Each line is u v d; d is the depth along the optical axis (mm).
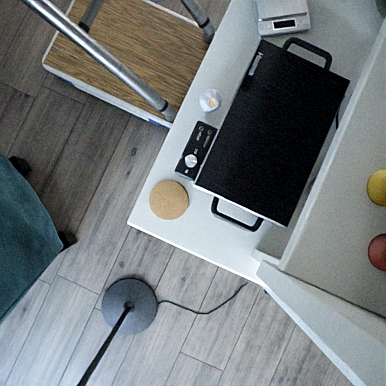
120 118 1427
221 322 1405
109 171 1416
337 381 1410
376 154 309
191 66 1302
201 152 612
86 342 1383
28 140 1410
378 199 301
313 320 197
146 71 1294
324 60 662
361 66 664
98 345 1384
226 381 1395
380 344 136
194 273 1410
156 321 1396
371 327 180
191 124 648
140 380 1384
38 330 1379
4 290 670
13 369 1369
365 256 305
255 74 613
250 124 609
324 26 665
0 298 645
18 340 1374
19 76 1420
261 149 608
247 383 1398
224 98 652
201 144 613
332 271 303
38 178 1405
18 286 745
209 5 1460
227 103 652
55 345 1378
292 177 608
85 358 1380
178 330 1398
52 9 796
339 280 303
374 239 303
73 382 1374
